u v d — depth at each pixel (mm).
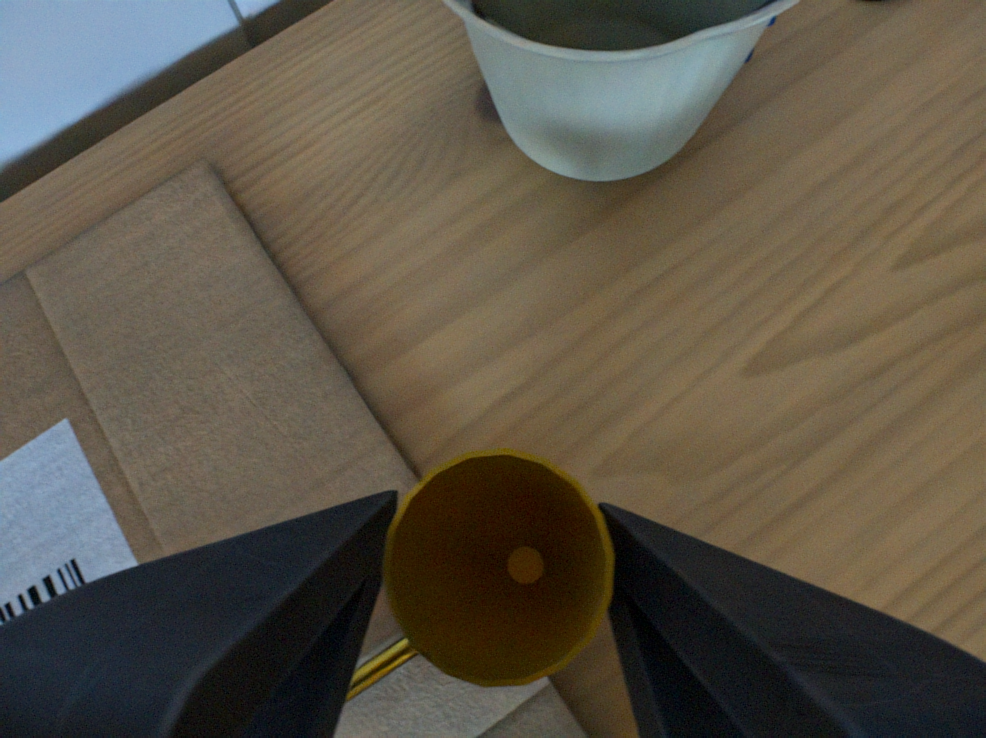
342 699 101
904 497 146
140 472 158
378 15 198
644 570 100
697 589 82
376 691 140
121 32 190
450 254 173
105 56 193
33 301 175
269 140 188
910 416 151
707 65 128
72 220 186
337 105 190
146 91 209
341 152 185
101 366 167
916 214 165
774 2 116
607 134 143
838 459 150
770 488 149
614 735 138
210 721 57
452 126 184
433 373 164
